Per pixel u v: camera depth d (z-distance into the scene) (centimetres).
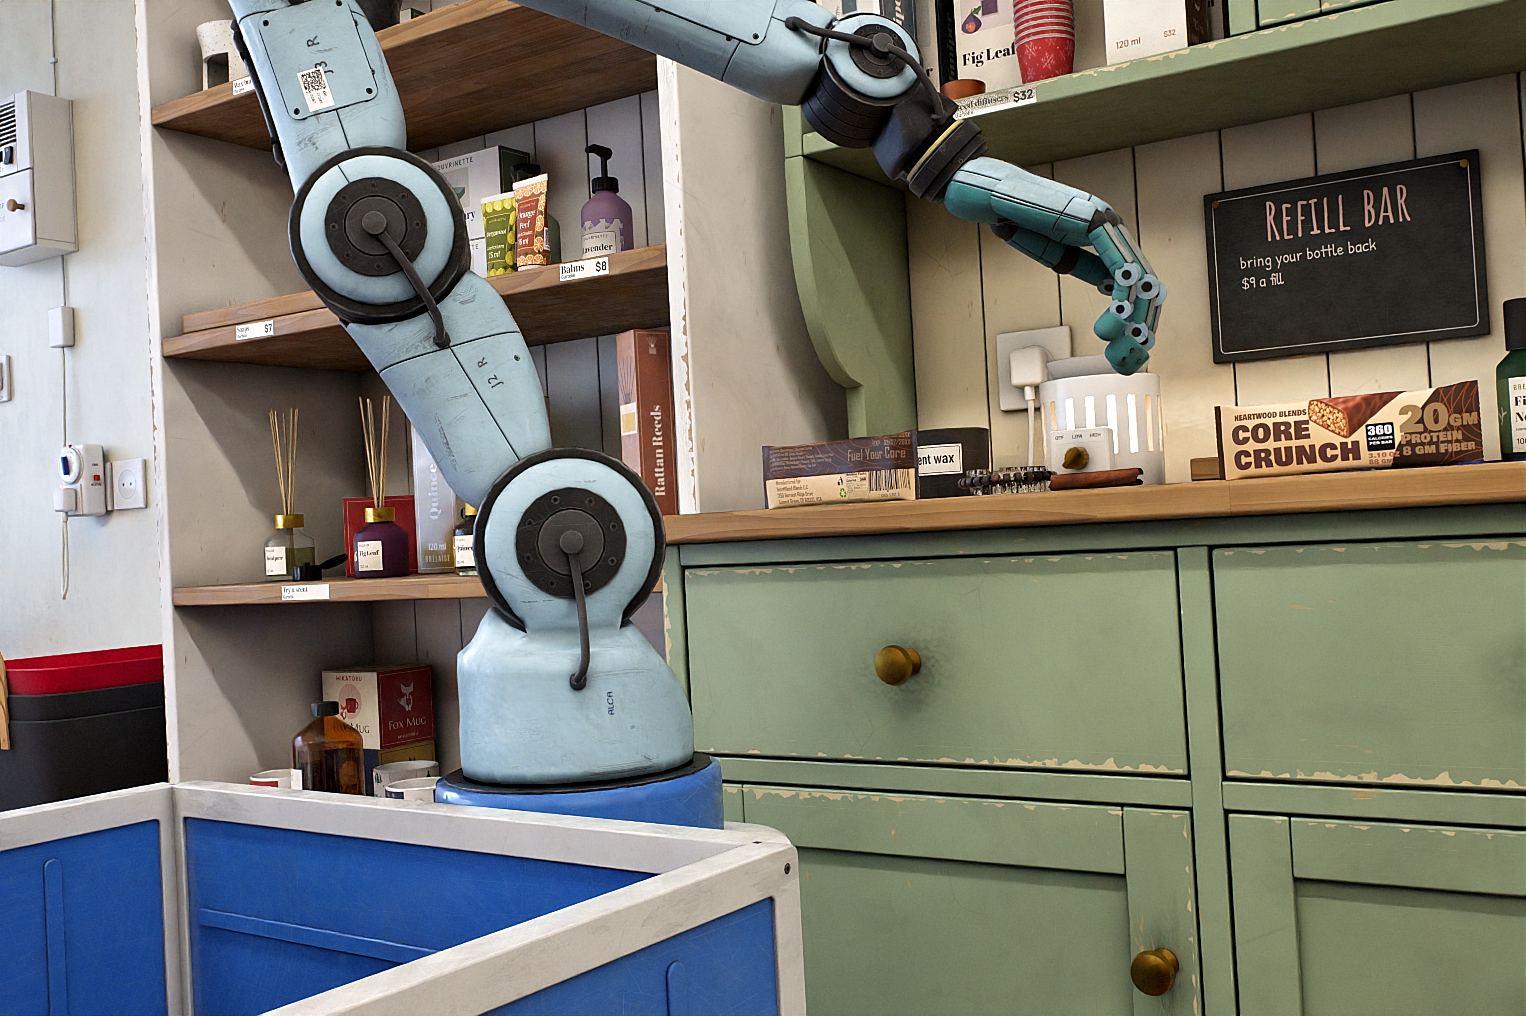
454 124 194.1
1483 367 132.8
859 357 154.2
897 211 163.5
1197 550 102.4
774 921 72.9
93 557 255.7
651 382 149.3
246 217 199.0
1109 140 147.2
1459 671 93.3
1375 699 96.1
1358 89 133.7
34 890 96.9
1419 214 134.9
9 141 267.7
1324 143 140.2
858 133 107.0
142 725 196.1
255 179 200.6
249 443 197.3
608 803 92.9
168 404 187.2
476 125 195.1
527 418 98.7
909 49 104.6
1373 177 137.1
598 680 95.0
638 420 148.4
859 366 154.1
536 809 92.6
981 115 136.0
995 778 110.9
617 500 97.2
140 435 247.9
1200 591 102.3
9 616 270.4
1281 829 99.4
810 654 119.8
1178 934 103.4
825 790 119.2
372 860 92.8
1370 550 96.1
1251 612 100.4
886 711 116.0
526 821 84.4
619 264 145.8
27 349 266.2
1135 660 104.9
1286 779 99.3
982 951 112.4
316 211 95.2
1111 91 130.1
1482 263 132.1
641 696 96.4
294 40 97.3
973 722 111.9
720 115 147.6
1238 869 101.0
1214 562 101.8
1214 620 102.4
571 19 104.1
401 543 178.2
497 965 57.4
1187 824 103.0
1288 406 111.2
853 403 155.2
